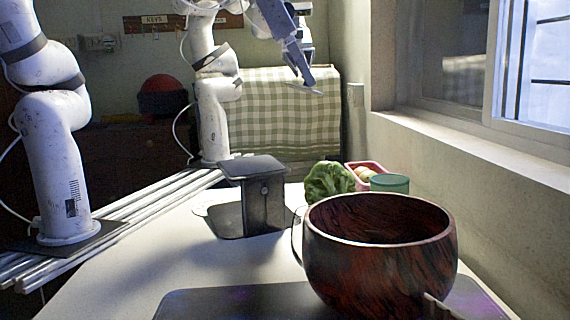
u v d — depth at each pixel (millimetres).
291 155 1711
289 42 791
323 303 633
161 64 2138
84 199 862
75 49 2060
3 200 2268
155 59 2131
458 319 396
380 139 1295
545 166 617
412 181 1030
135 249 871
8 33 745
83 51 2104
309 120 1674
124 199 1128
